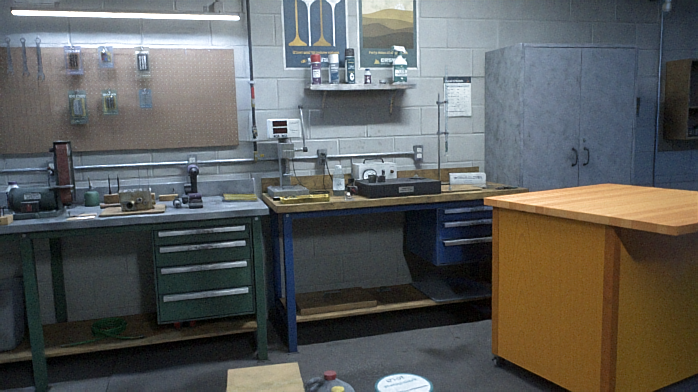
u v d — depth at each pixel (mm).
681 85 4366
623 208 2446
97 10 3122
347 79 3660
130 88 3399
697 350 2681
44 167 3331
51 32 3268
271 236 3676
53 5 3254
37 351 2826
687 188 4707
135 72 3395
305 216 3182
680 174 4674
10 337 2946
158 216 2869
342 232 3912
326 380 2031
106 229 2851
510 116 3754
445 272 4175
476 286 3835
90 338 3097
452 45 3967
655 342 2508
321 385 2028
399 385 2072
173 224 2938
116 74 3368
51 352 2917
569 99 3731
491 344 3299
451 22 3943
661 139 4570
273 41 3622
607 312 2348
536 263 2673
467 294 3655
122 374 3039
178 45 3471
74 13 3096
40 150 3310
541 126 3698
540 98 3670
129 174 3481
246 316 3381
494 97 3933
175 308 2997
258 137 3672
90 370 3102
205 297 3034
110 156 3438
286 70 3668
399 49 3726
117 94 3383
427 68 3937
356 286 3991
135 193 2950
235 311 3089
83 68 3315
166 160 3531
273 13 3603
